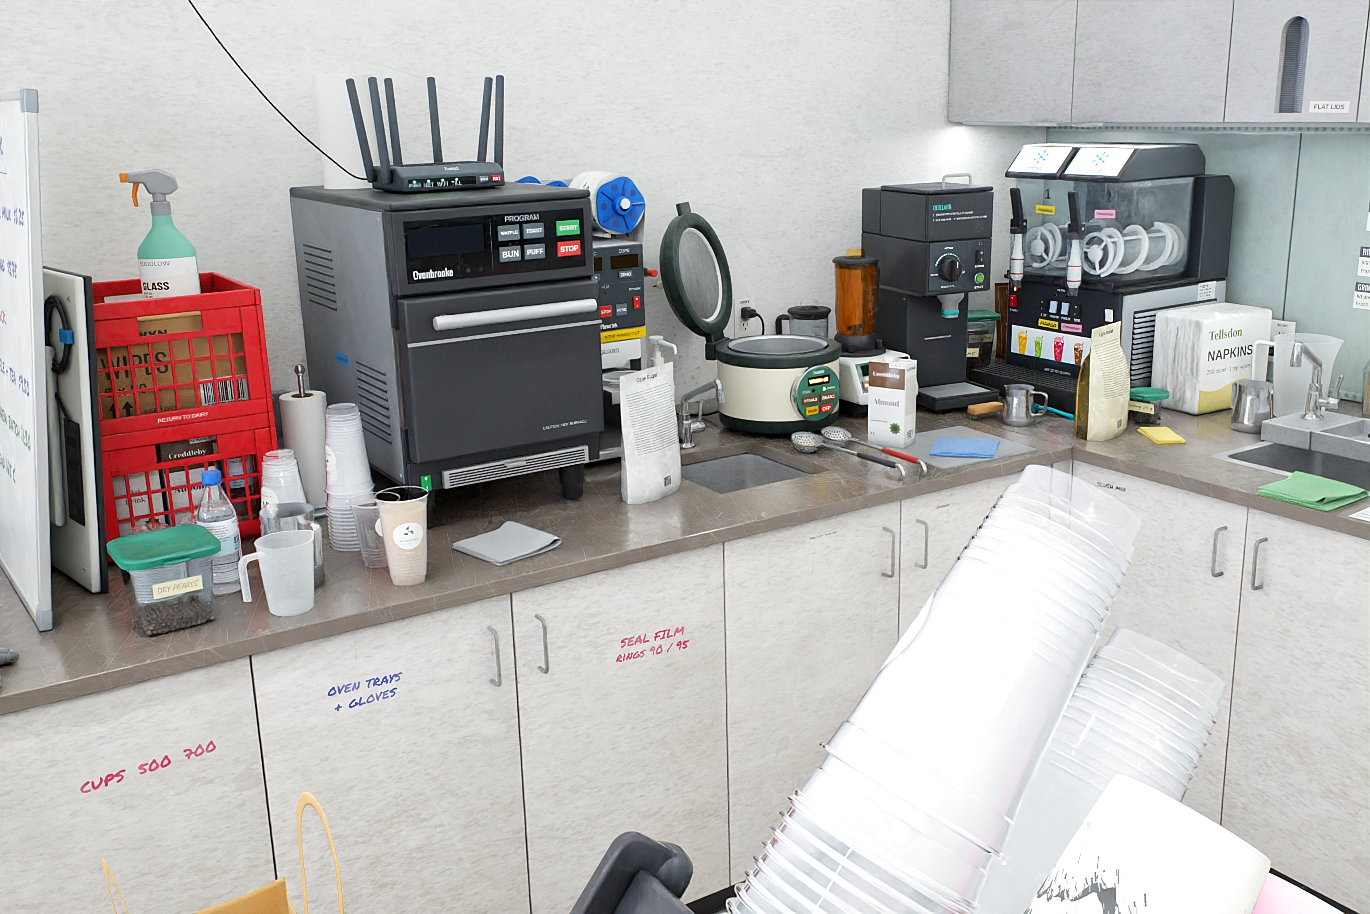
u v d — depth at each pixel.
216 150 2.826
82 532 2.302
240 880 2.203
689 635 2.604
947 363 3.542
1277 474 2.817
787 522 2.653
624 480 2.737
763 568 2.671
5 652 2.026
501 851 2.472
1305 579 2.643
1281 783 2.768
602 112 3.294
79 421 2.249
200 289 2.533
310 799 0.863
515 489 2.857
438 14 3.021
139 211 2.769
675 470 2.794
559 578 2.391
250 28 2.812
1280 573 2.688
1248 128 3.546
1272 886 0.557
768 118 3.564
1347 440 2.897
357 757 2.271
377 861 2.335
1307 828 2.734
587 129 3.282
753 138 3.551
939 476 2.868
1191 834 0.472
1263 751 2.792
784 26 3.530
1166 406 3.392
